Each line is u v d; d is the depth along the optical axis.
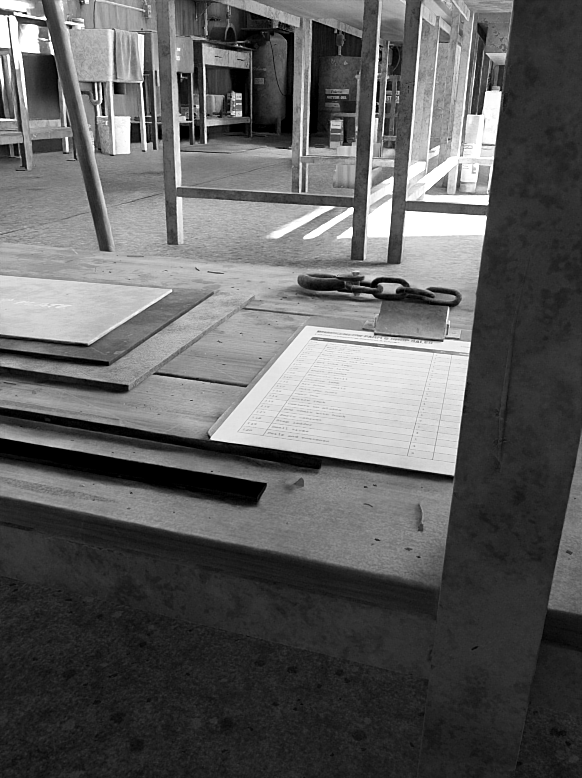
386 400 0.564
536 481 0.311
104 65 5.103
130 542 0.409
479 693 0.362
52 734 0.531
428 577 0.363
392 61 6.839
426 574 0.366
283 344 0.700
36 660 0.599
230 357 0.662
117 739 0.528
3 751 0.516
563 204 0.268
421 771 0.394
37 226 2.515
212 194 2.154
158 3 1.994
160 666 0.596
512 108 0.262
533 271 0.280
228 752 0.519
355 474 0.461
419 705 0.562
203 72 6.558
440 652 0.360
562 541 0.395
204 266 1.009
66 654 0.606
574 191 0.265
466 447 0.316
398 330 0.718
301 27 3.153
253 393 0.573
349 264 2.033
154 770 0.504
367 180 1.994
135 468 0.454
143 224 2.591
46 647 0.614
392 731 0.539
